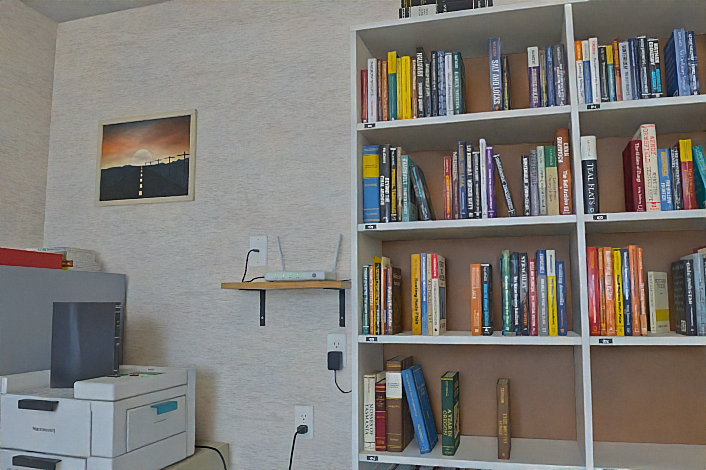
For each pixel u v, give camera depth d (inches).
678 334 60.73
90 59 96.89
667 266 68.25
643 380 67.72
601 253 60.91
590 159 62.01
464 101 69.69
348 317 79.60
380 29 69.39
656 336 58.17
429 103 67.56
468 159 65.62
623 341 58.15
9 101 89.75
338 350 79.29
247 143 86.71
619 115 62.93
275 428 80.91
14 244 89.99
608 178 71.16
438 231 68.30
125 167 92.01
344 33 84.14
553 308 61.36
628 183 63.00
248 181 86.01
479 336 62.26
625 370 68.39
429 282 65.61
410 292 76.65
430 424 67.39
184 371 73.08
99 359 69.75
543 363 71.10
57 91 98.22
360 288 67.61
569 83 62.29
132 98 93.53
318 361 80.15
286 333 81.89
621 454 62.25
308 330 81.02
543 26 68.43
